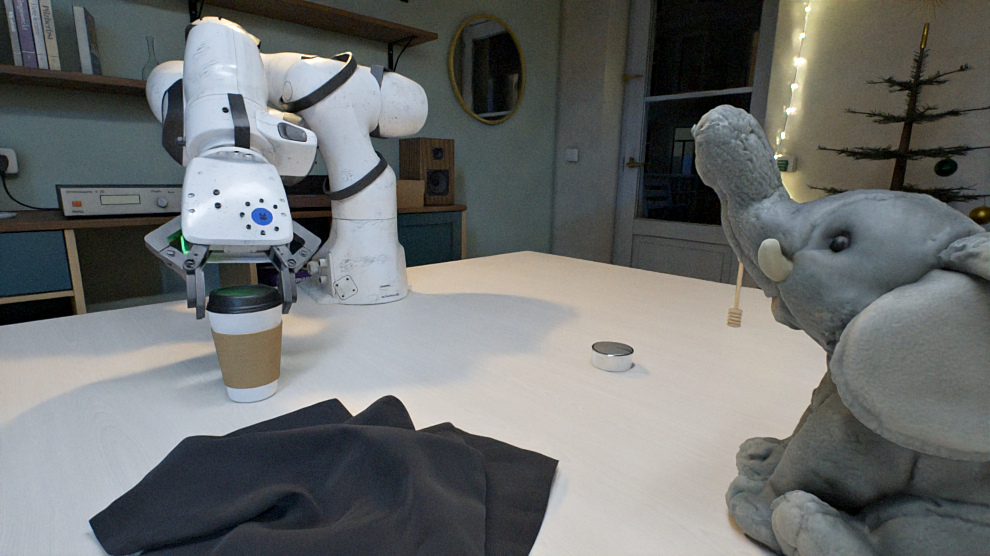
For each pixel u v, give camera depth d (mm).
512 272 1128
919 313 232
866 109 1997
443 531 278
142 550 294
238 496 329
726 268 2687
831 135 2095
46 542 299
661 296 937
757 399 512
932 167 1874
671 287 1014
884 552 248
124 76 1668
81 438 412
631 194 3037
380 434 341
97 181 1666
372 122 803
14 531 307
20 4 1334
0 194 1516
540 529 319
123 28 1646
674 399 508
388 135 863
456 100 2602
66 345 619
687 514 336
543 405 489
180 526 299
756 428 453
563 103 3093
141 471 370
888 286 249
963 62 1778
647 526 324
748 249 312
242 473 344
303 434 355
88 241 1677
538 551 300
